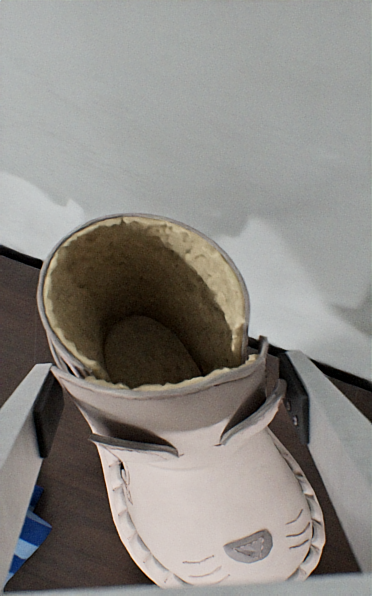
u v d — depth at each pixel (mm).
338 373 409
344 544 350
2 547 127
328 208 237
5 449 138
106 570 336
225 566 197
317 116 193
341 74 174
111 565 338
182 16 175
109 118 235
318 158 211
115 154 258
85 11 188
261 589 73
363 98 179
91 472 356
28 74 228
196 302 208
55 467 356
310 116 194
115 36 193
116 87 216
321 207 238
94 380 155
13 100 248
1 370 376
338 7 154
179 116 218
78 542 341
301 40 168
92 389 151
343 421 144
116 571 337
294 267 292
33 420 162
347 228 245
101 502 350
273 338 393
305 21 162
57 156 277
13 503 137
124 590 73
